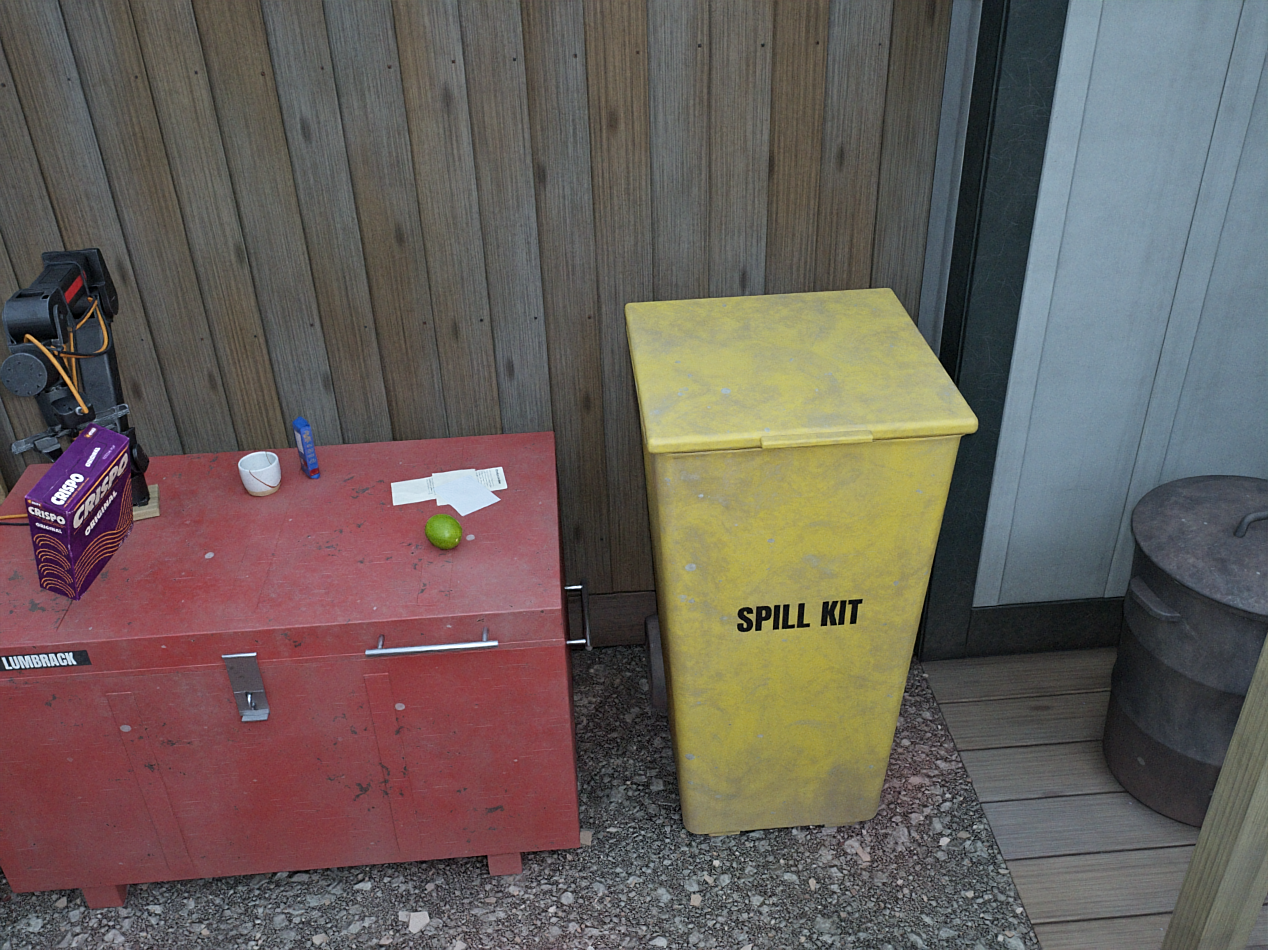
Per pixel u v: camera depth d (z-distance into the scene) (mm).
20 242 2070
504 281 2177
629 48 1969
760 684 1969
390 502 2070
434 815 2028
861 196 2138
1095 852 2150
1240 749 1411
